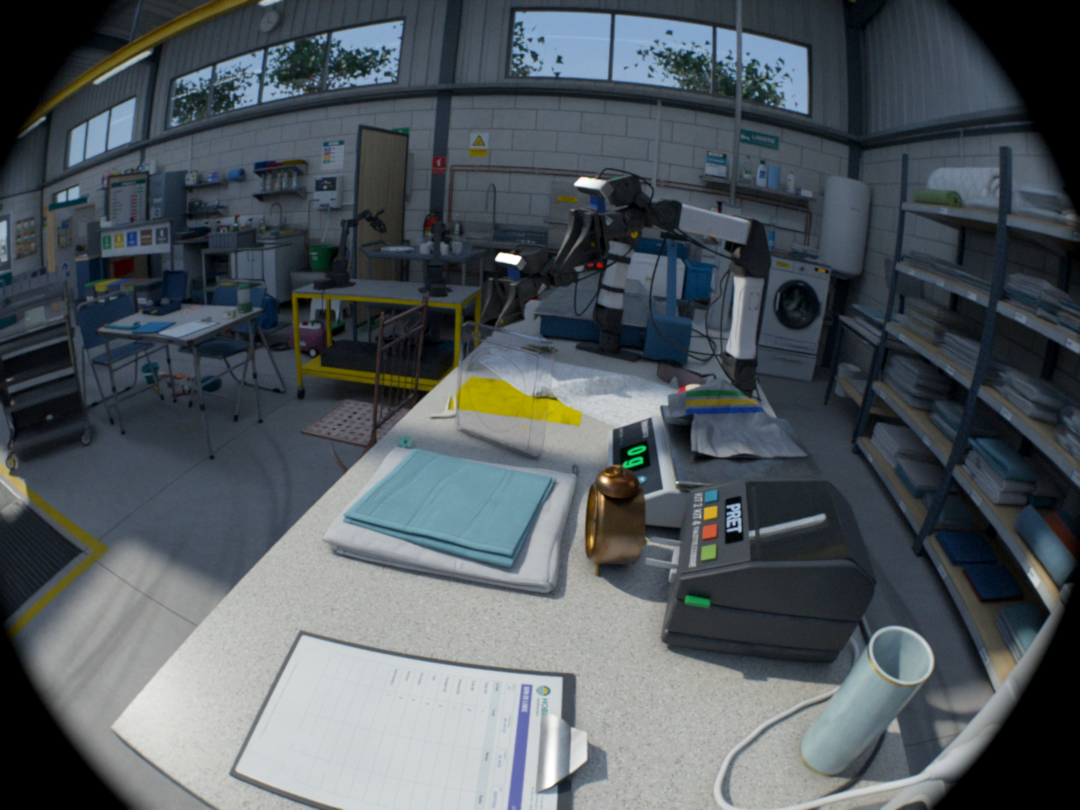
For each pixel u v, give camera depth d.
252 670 0.463
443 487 0.814
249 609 0.551
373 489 0.786
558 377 1.399
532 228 5.198
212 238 4.053
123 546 1.717
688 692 0.496
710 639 0.540
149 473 2.284
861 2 3.205
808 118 4.252
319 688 0.459
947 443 2.055
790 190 4.393
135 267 5.595
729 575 0.503
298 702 0.435
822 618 0.489
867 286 4.252
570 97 4.669
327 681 0.471
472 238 5.163
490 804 0.358
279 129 5.328
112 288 4.502
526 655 0.549
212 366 3.845
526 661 0.541
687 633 0.544
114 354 2.711
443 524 0.718
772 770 0.379
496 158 5.042
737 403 0.940
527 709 0.472
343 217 5.581
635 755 0.419
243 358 4.068
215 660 0.460
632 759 0.414
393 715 0.445
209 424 2.898
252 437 2.812
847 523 0.544
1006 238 1.434
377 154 4.327
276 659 0.487
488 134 4.958
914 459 2.618
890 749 0.362
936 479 2.340
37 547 1.487
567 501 0.828
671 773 0.394
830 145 4.238
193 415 2.987
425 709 0.459
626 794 0.374
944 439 2.102
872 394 2.969
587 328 1.725
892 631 0.364
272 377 3.709
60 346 2.364
